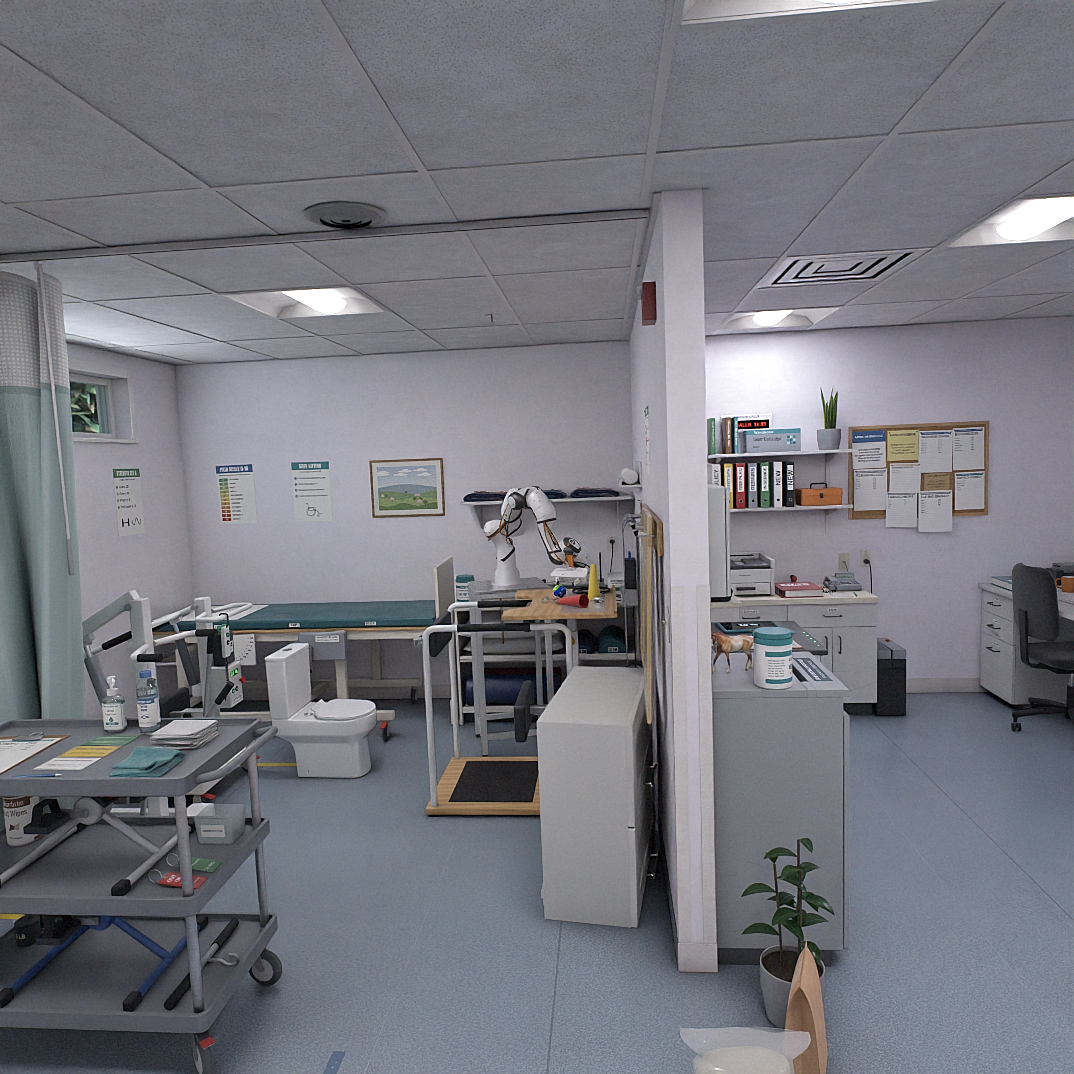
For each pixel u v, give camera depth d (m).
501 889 3.118
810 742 2.500
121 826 2.377
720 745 2.529
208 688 3.971
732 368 5.261
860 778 4.020
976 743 4.423
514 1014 2.411
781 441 5.115
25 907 2.164
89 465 4.656
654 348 2.858
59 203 2.231
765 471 5.046
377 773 4.345
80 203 2.238
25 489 2.818
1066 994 2.400
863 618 4.844
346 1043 2.319
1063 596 4.616
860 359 5.179
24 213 2.286
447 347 5.306
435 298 3.722
